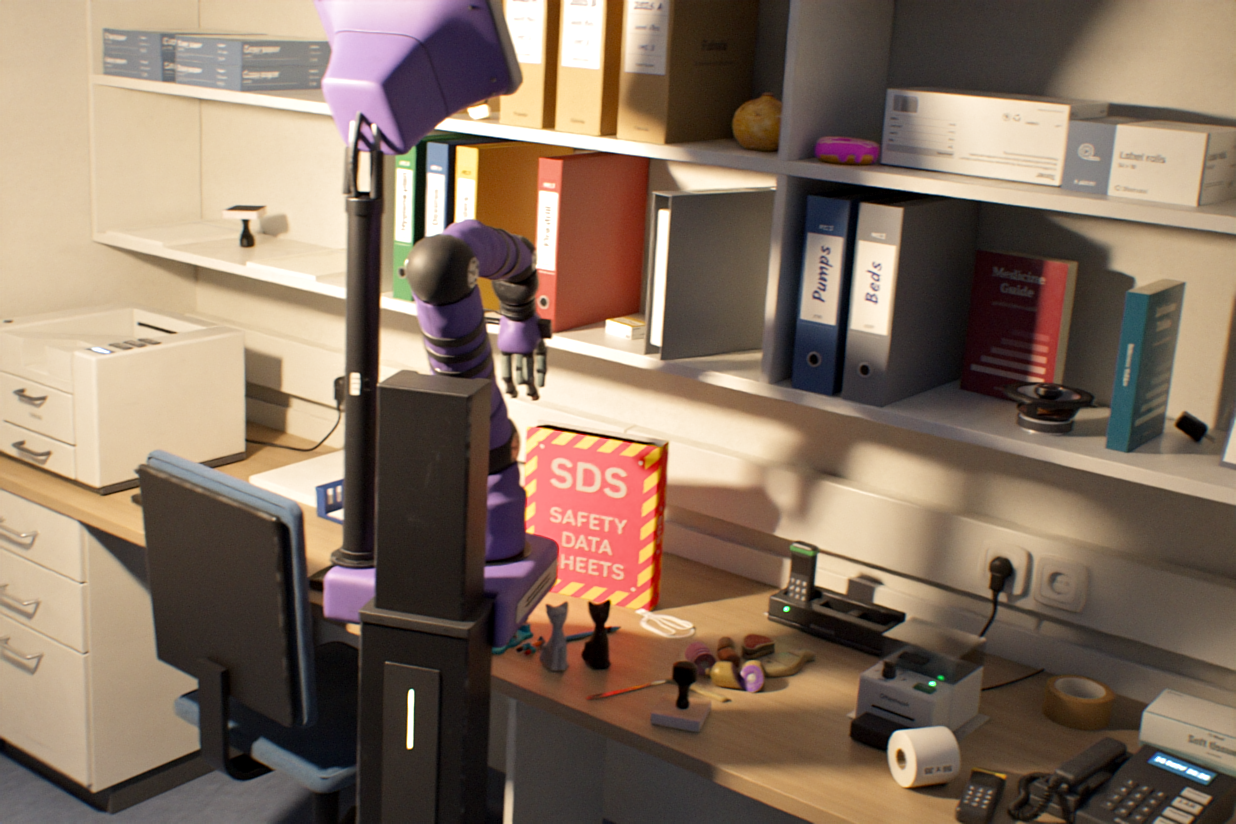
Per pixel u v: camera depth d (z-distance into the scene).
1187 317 2.490
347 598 2.383
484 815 2.418
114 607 3.452
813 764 2.361
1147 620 2.565
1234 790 2.238
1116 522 2.620
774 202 2.821
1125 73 2.487
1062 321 2.524
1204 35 2.403
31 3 3.538
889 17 2.702
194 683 3.674
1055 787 2.218
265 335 3.840
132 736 3.563
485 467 2.267
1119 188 2.284
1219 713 2.455
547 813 3.224
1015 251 2.651
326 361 3.716
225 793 3.693
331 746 2.951
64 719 3.505
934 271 2.574
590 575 2.928
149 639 3.545
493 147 3.007
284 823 3.577
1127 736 2.499
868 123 2.719
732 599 2.977
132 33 3.550
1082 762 2.270
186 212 3.952
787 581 3.030
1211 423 2.495
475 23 2.238
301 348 3.764
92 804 3.618
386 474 2.231
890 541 2.841
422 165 3.101
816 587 2.885
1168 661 2.604
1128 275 2.538
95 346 3.514
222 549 2.807
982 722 2.516
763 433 3.032
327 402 3.738
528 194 3.109
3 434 3.551
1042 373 2.556
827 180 2.651
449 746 2.288
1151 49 2.455
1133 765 2.290
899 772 2.311
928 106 2.467
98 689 3.463
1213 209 2.193
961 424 2.447
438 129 3.250
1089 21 2.508
